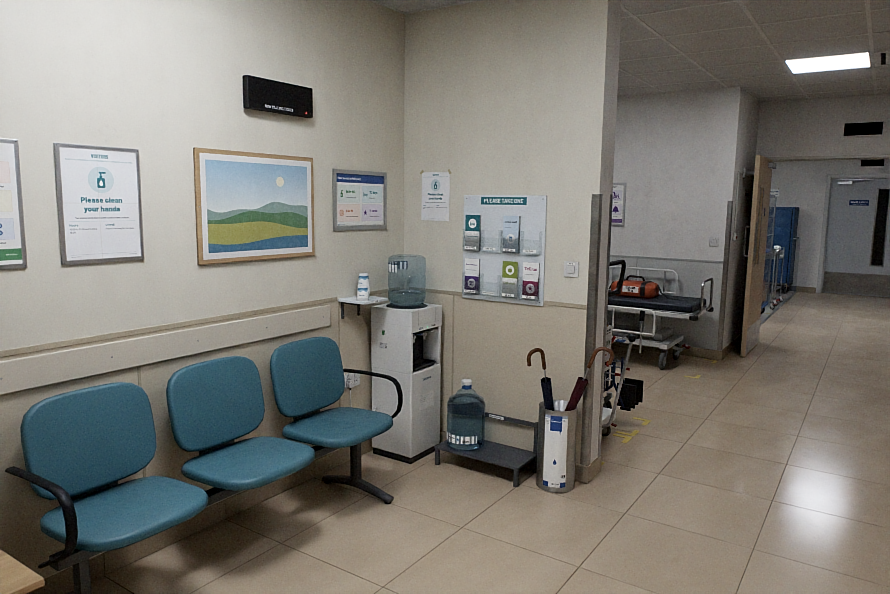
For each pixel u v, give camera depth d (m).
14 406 2.366
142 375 2.773
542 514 3.293
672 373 6.100
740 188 6.721
